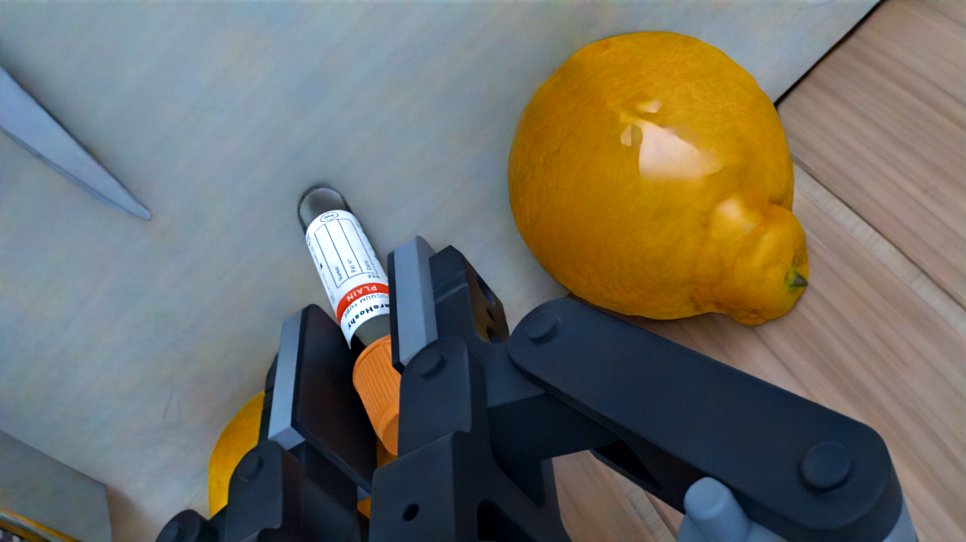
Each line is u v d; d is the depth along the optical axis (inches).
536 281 9.96
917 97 8.86
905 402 7.47
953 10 9.01
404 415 4.52
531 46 7.92
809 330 8.50
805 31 9.21
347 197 8.16
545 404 4.37
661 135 6.46
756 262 6.36
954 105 8.50
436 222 8.80
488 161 8.58
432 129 8.07
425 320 5.22
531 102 7.54
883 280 8.20
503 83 8.06
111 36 6.21
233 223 7.80
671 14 8.32
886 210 8.52
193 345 8.48
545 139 7.06
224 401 9.14
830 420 2.92
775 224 6.37
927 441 7.14
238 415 8.28
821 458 2.77
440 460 3.77
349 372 6.31
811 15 9.09
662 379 3.61
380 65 7.42
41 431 8.31
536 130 7.20
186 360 8.57
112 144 6.79
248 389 9.17
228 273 8.12
